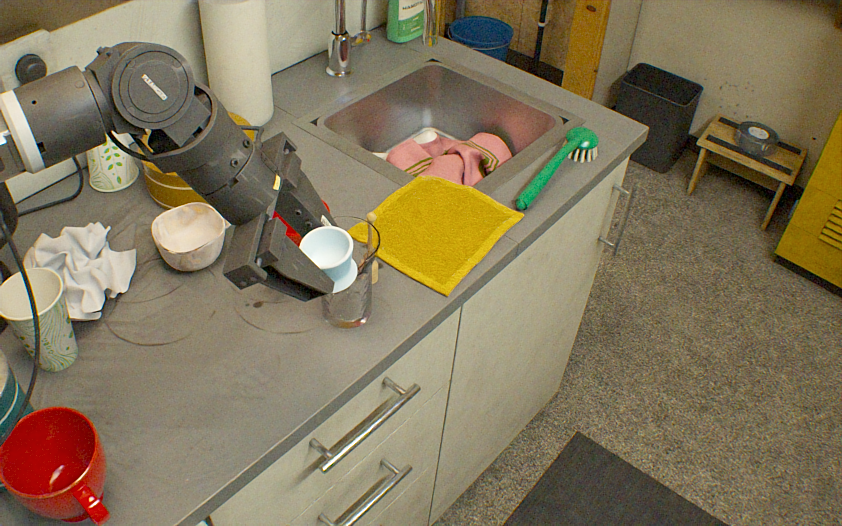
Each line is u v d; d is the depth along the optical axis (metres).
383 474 1.067
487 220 0.994
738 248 2.277
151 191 1.012
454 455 1.307
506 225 0.984
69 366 0.793
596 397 1.829
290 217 0.596
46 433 0.654
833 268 2.030
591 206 1.207
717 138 2.358
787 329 1.998
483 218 0.996
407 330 0.846
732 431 1.732
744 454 1.678
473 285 0.912
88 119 0.438
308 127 1.173
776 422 1.747
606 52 2.509
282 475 0.812
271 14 1.238
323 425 0.828
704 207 2.443
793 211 2.050
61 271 0.868
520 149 1.305
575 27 2.470
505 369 1.277
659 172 2.592
